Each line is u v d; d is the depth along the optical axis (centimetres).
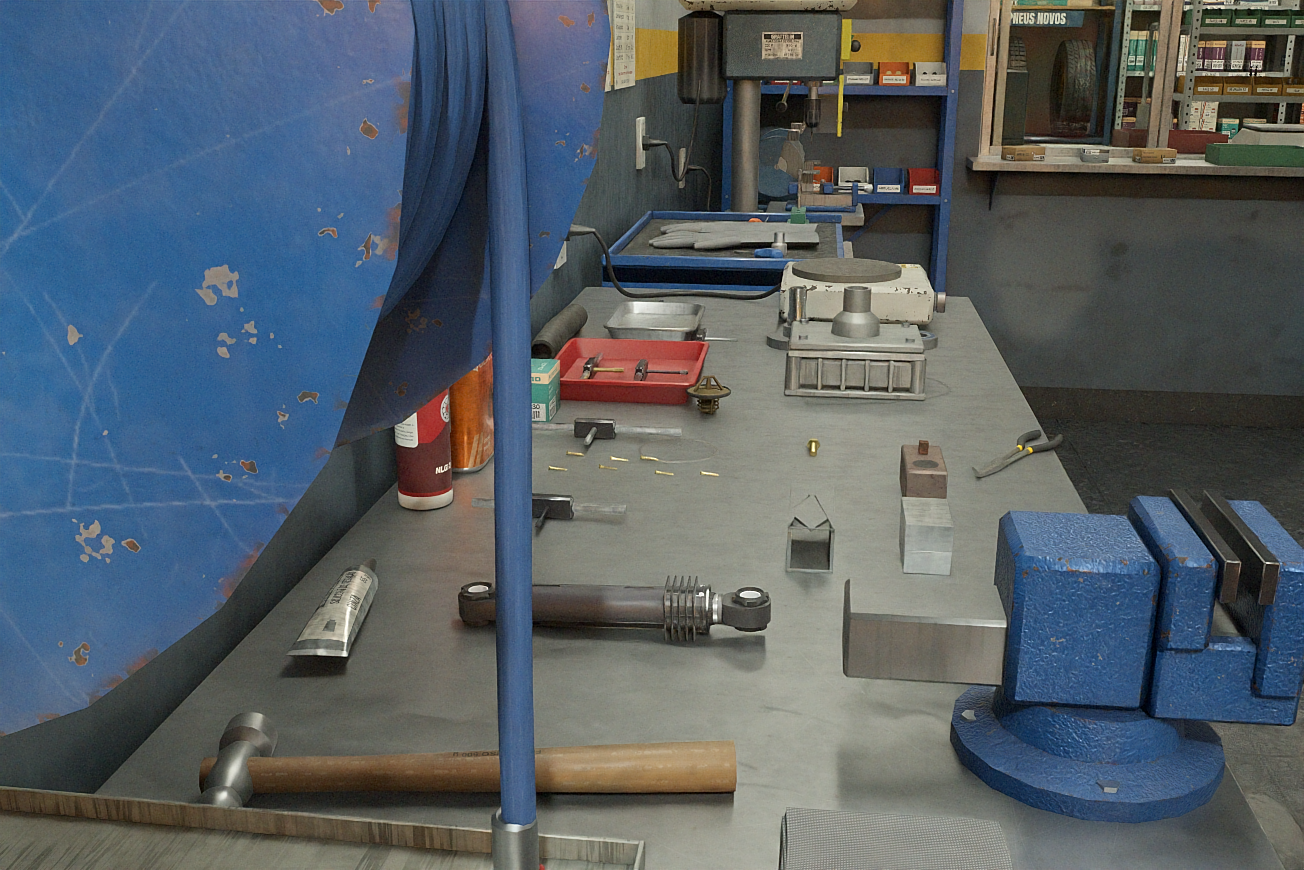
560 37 45.9
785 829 71.7
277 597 110.3
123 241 25.7
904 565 111.1
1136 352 468.9
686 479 135.0
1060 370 474.5
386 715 87.6
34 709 29.3
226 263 25.5
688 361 183.1
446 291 49.2
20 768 74.2
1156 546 76.8
